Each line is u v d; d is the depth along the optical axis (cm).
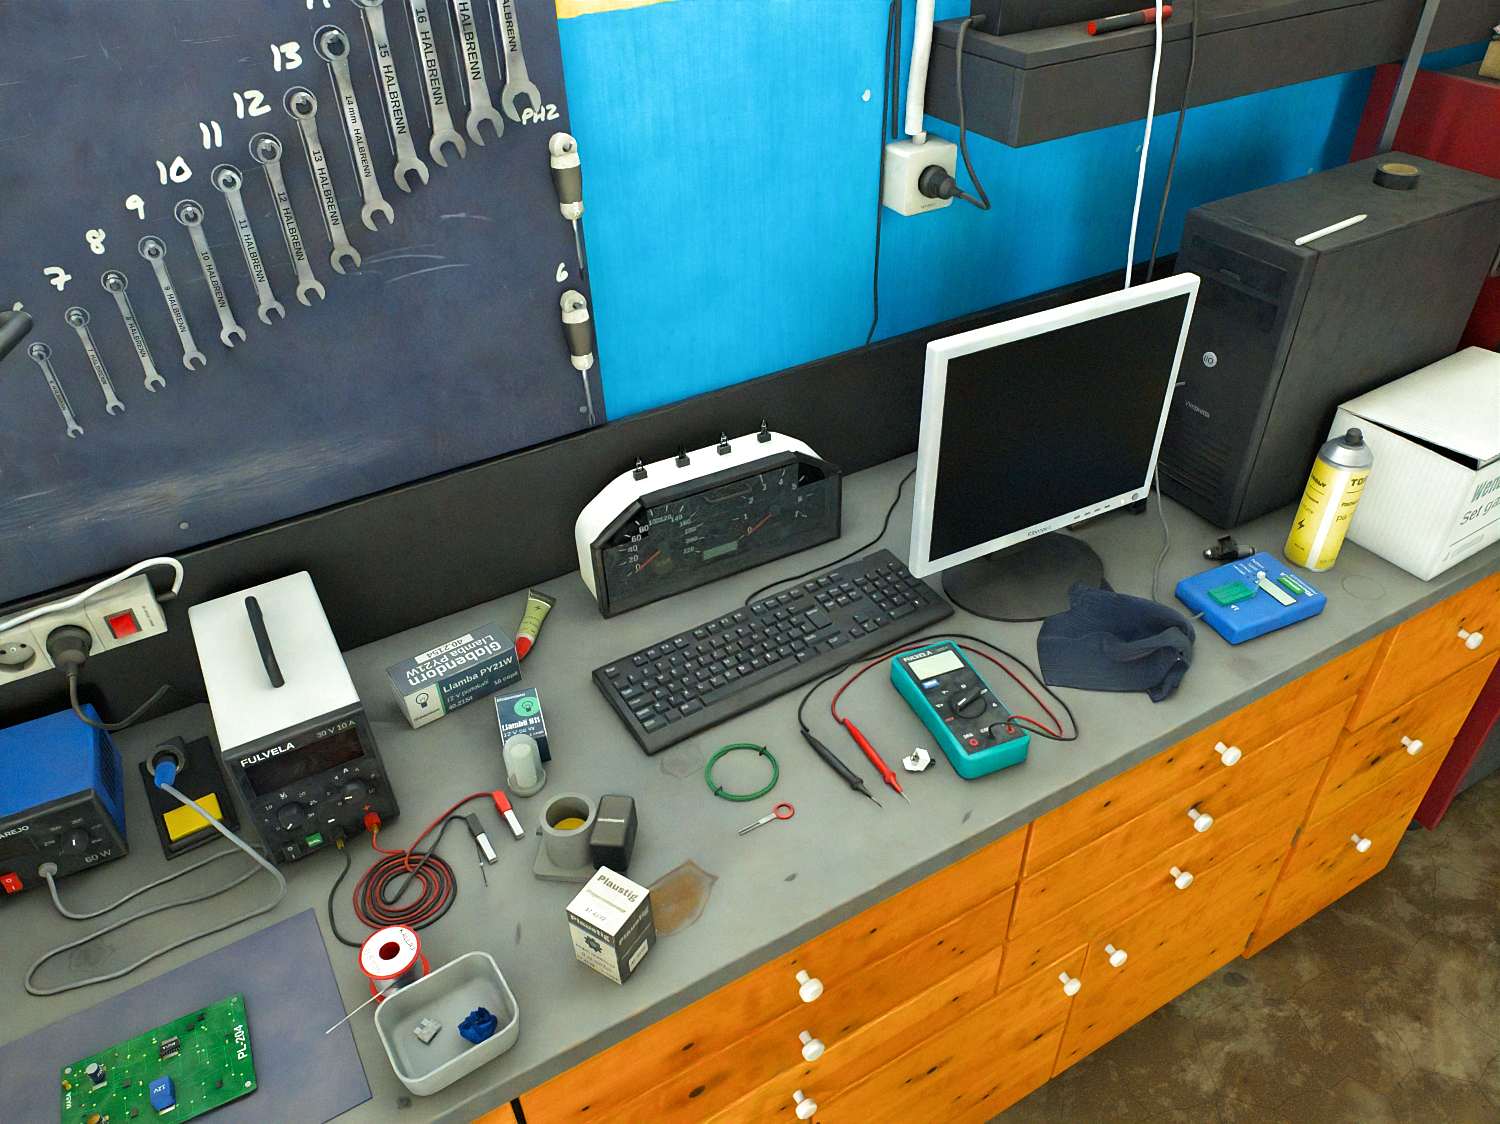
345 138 106.0
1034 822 119.4
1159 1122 177.4
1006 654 133.3
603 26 114.4
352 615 134.8
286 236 108.0
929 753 121.2
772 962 106.4
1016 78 122.7
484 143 112.8
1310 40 141.7
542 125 114.9
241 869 111.3
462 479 132.4
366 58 103.2
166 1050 94.9
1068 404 128.3
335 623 134.2
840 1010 119.8
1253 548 146.4
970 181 150.2
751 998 108.1
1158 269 176.7
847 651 132.6
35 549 111.9
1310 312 132.6
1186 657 127.5
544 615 140.1
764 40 124.2
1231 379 141.4
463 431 129.4
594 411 137.2
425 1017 97.6
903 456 169.9
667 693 126.8
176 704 129.1
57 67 91.9
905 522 156.0
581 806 110.4
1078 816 124.0
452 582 139.7
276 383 115.3
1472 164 163.4
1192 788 136.6
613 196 125.0
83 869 110.9
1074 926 141.4
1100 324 123.3
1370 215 135.2
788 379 149.8
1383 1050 185.9
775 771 119.1
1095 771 118.8
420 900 107.5
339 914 106.8
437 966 102.0
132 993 100.4
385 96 103.8
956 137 145.0
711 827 113.9
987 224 156.0
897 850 111.0
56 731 113.7
